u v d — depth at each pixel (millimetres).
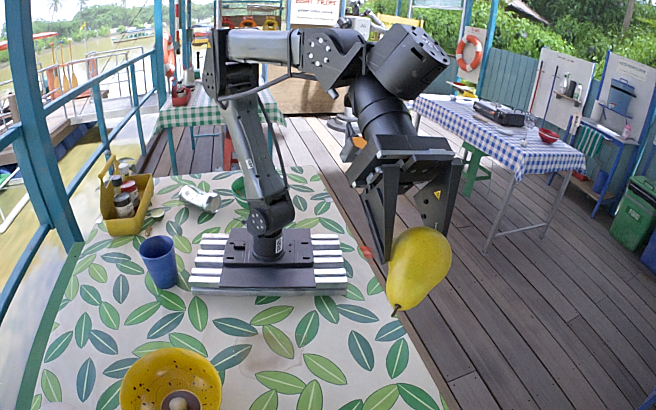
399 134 317
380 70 317
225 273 611
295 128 3719
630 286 1616
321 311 607
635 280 1664
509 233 1896
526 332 1383
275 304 614
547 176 3169
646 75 1857
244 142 542
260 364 496
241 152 551
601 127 2407
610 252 1967
